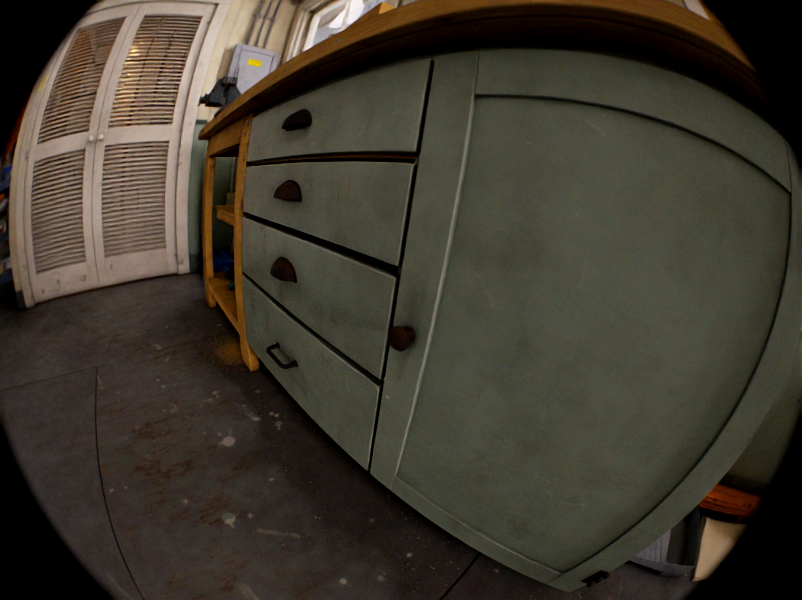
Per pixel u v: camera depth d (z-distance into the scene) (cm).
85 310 86.5
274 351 68.8
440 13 19.0
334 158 43.8
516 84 21.2
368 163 35.8
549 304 24.5
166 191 133.2
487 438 31.3
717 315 13.0
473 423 32.4
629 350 19.5
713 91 7.6
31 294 59.8
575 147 19.9
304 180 46.7
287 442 65.9
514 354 27.7
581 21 12.8
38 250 61.8
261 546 36.3
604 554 19.0
